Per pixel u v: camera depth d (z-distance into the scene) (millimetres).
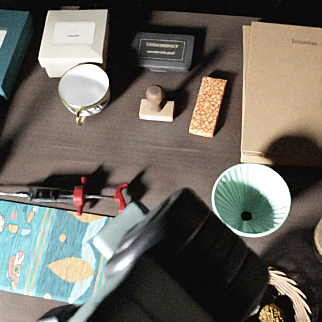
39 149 886
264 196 779
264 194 777
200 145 873
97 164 867
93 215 824
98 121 905
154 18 1006
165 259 254
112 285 236
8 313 761
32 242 808
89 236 807
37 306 764
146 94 846
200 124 874
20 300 769
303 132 833
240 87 921
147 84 935
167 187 841
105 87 915
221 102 902
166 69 937
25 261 794
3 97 925
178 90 925
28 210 833
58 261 791
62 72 938
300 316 708
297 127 838
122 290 224
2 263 794
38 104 929
